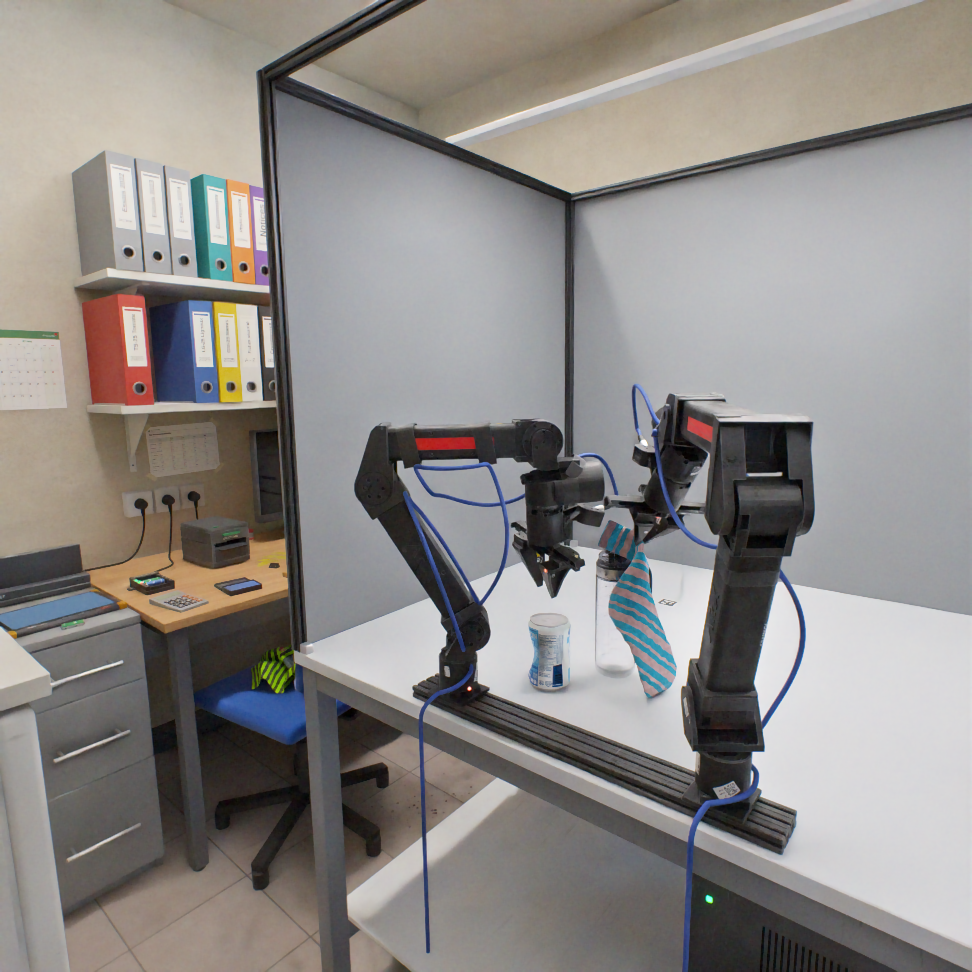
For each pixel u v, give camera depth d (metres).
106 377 1.929
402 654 1.184
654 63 2.217
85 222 1.903
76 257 1.971
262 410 2.498
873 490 1.419
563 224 1.798
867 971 0.931
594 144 2.405
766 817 0.701
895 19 1.761
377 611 1.369
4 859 0.926
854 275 1.390
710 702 0.700
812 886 0.641
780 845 0.673
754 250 1.514
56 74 1.888
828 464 1.470
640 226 1.685
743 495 0.594
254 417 2.474
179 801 2.026
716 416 0.613
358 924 1.284
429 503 1.467
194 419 2.297
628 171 2.330
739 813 0.700
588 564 1.744
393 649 1.207
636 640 0.972
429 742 1.006
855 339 1.404
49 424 1.955
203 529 2.023
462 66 2.566
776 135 1.994
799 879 0.649
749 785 0.713
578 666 1.124
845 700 0.992
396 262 1.327
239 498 2.456
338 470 1.256
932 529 1.358
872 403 1.399
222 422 2.378
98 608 1.636
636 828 0.779
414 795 2.043
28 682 0.930
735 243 1.539
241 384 2.107
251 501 2.496
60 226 1.931
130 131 2.054
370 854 1.777
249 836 1.866
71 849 1.552
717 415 0.614
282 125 1.098
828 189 1.401
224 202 2.020
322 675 1.174
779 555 0.611
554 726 0.895
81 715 1.551
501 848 1.487
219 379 2.050
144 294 2.131
